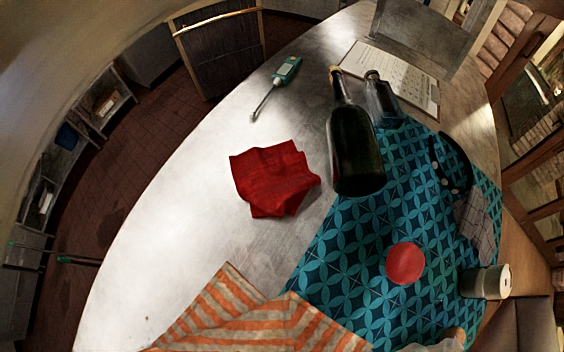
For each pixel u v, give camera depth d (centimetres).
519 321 37.6
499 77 57.7
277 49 193.7
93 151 148.6
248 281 26.4
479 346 48.3
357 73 43.2
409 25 40.7
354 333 22.9
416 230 28.5
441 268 25.6
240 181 30.2
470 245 26.5
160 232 29.1
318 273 26.7
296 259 27.7
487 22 36.4
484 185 31.3
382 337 22.2
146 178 133.3
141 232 29.0
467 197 28.8
